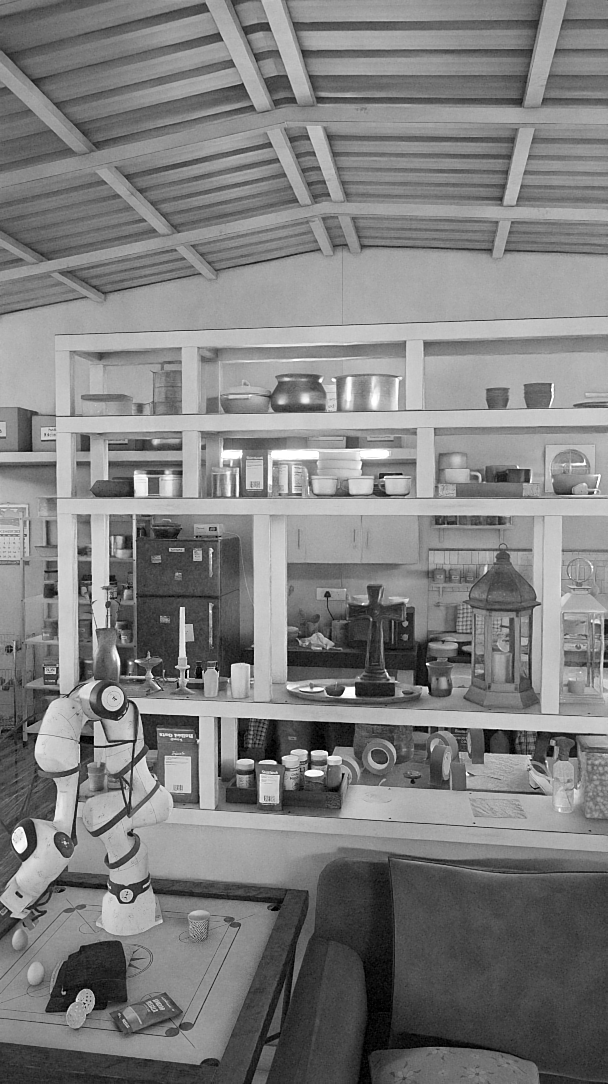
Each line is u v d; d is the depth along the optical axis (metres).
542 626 2.415
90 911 2.406
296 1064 1.810
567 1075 1.980
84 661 6.326
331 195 4.873
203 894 2.491
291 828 2.561
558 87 3.528
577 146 4.078
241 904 2.449
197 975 2.081
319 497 2.497
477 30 3.154
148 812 2.294
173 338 2.547
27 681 6.583
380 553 5.756
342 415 2.473
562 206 4.893
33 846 2.062
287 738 5.738
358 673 6.146
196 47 3.329
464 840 2.475
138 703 2.623
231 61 3.496
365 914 2.297
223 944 2.227
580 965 2.015
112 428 2.593
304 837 2.597
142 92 3.597
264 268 6.115
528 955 2.026
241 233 5.116
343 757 2.898
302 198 4.897
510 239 5.572
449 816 2.543
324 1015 1.985
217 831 2.642
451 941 2.055
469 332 2.402
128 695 2.630
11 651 6.289
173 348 2.566
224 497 2.545
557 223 5.219
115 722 2.306
